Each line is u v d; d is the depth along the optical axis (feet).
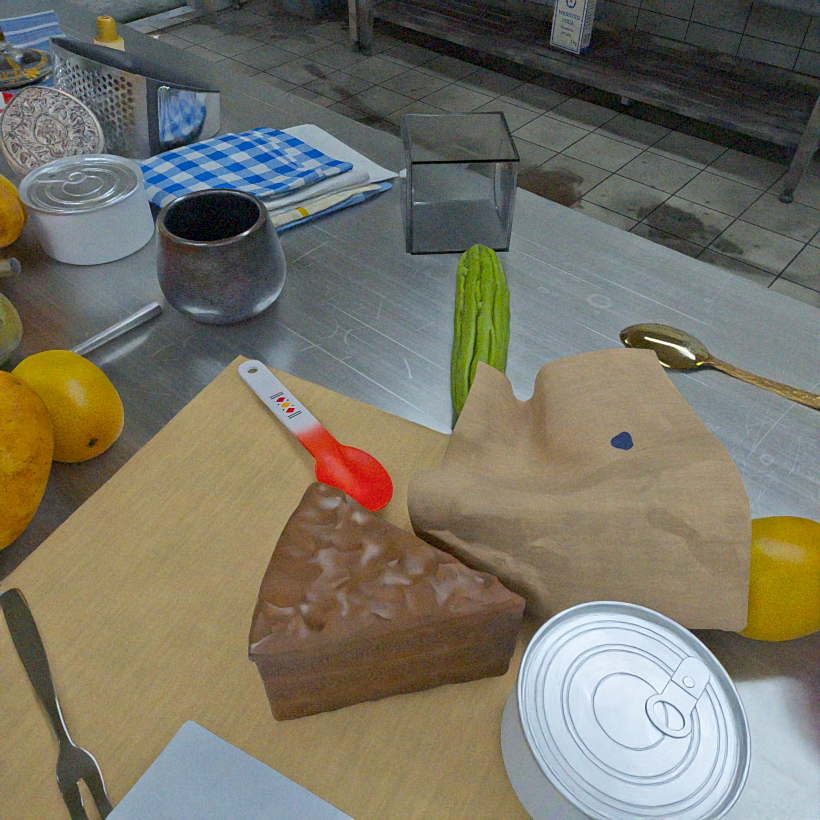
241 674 1.101
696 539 1.030
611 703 0.936
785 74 8.323
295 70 9.472
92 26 2.974
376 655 0.969
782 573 1.061
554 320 1.713
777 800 1.004
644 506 1.043
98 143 2.110
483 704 1.074
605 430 1.294
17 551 1.263
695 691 0.953
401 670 1.014
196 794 0.983
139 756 1.020
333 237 1.944
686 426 1.263
